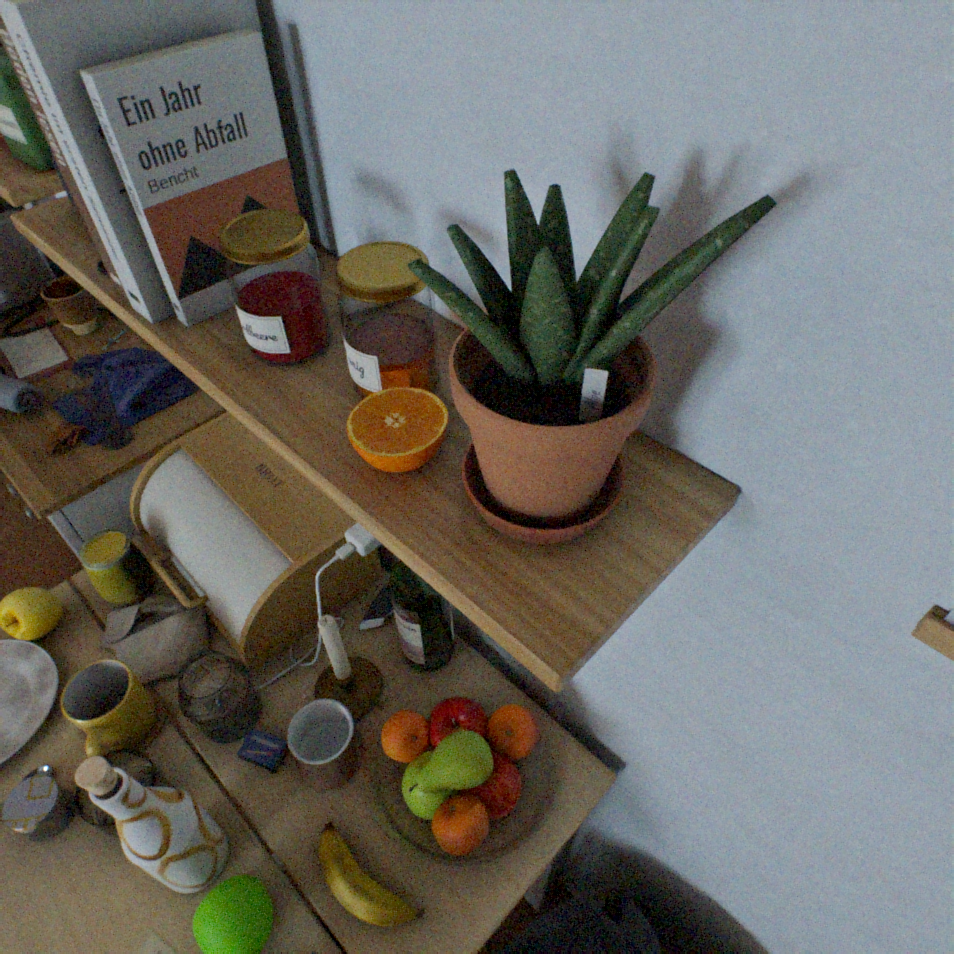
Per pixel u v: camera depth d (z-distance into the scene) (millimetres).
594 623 406
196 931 700
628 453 501
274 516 959
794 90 320
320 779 830
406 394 498
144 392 1155
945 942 598
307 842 811
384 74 508
